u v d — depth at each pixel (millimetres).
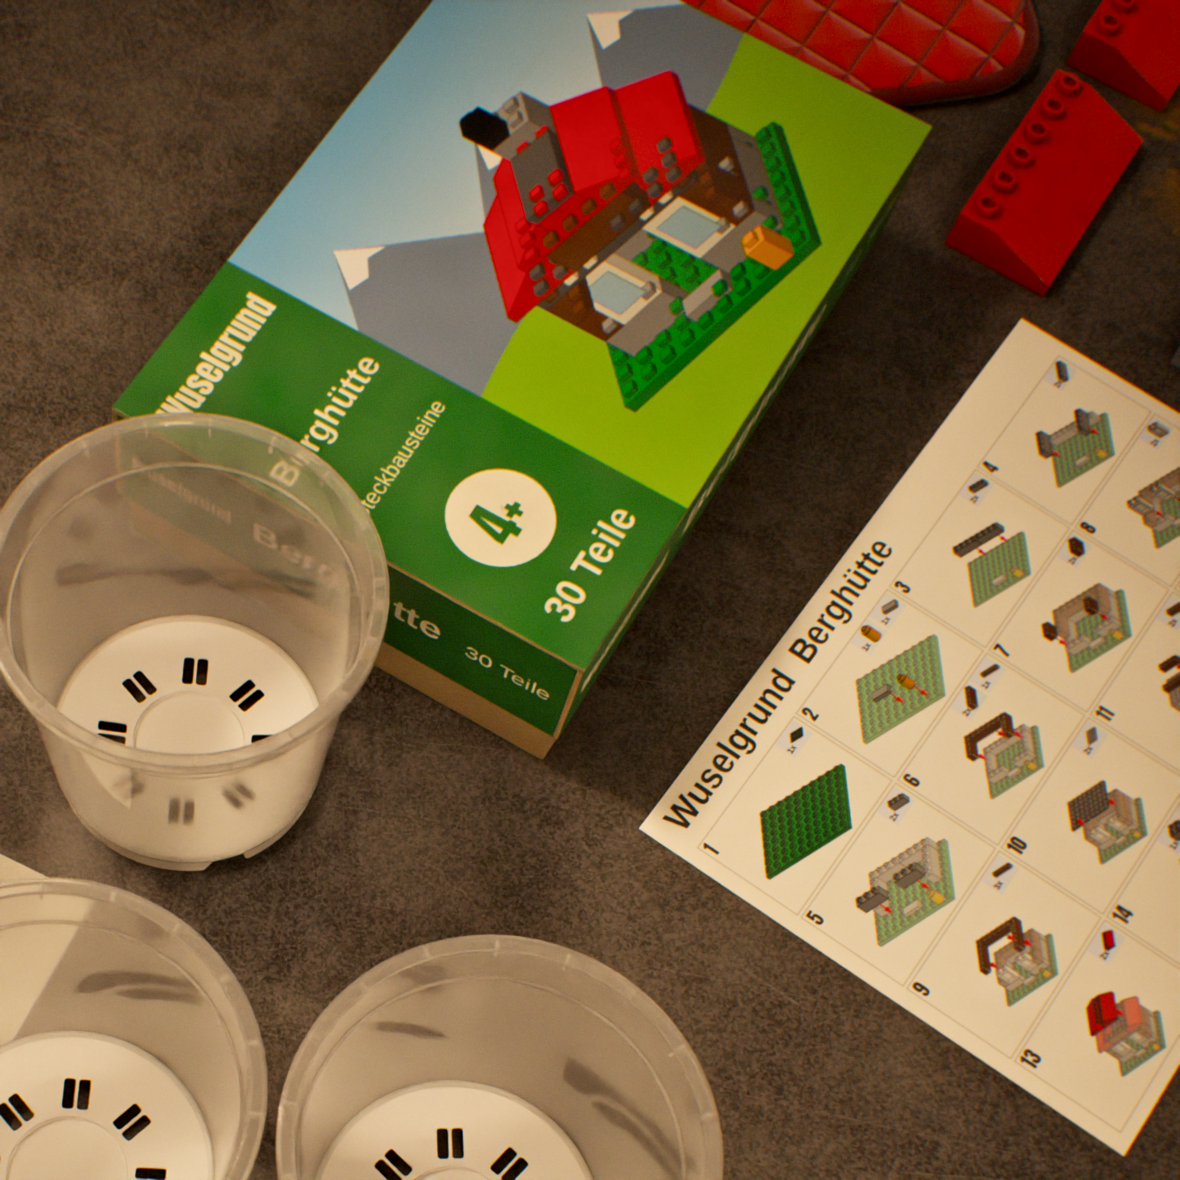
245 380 705
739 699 763
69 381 797
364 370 709
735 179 747
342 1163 681
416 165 741
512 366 713
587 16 771
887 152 755
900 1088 713
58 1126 686
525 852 737
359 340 713
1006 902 739
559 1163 686
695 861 739
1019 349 826
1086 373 824
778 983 724
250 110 849
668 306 725
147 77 852
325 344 712
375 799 741
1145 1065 720
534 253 730
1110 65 870
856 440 807
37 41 856
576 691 688
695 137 753
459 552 685
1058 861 746
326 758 746
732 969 725
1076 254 846
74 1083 697
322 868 730
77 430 789
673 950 726
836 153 754
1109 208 855
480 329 717
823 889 737
